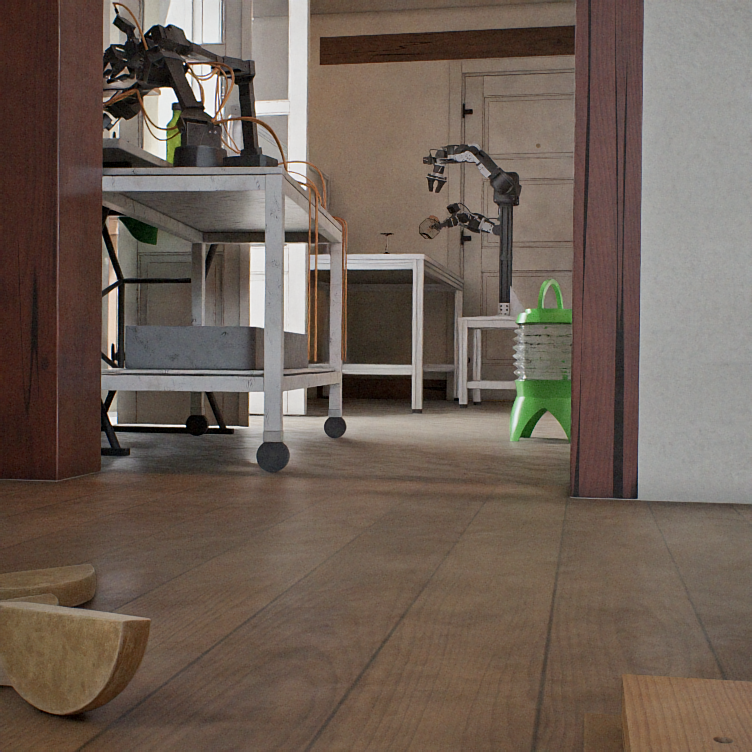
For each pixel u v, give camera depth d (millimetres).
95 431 2359
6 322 2208
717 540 1542
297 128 4722
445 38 6846
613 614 1084
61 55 2187
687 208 1961
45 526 1612
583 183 1993
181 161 2586
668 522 1711
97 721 751
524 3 6738
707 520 1737
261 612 1079
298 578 1247
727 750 587
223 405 3893
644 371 1978
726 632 1016
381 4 6783
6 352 2209
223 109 3883
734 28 1942
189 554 1393
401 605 1115
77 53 2255
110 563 1327
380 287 6825
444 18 6847
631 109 1976
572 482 2003
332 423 3458
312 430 3839
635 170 1976
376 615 1071
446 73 6849
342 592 1175
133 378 2419
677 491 1970
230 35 3872
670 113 1965
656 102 1969
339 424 3456
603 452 1992
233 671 874
